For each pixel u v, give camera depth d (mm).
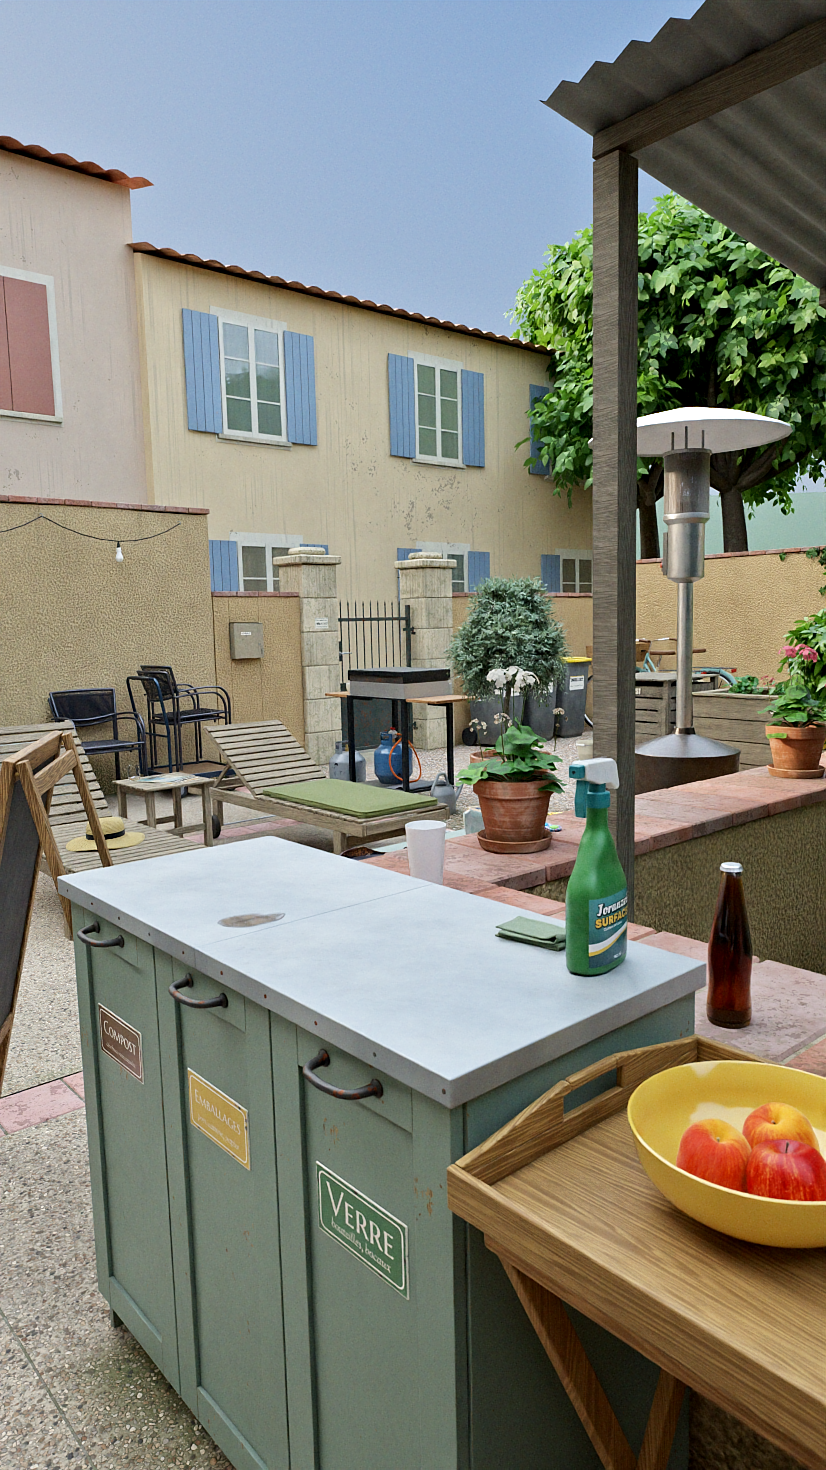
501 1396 1029
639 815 2708
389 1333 1080
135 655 7713
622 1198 911
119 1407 1630
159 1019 1459
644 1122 945
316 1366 1214
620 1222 875
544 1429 1085
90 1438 1569
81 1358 1742
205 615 8100
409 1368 1056
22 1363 1733
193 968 1352
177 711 7340
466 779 2280
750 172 2150
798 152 2068
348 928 1376
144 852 4264
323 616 8848
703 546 3884
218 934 1362
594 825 1177
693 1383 724
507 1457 1044
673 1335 716
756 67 1739
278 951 1285
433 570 9708
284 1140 1202
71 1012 3316
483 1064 946
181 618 7957
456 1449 992
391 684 6767
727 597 10808
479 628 5868
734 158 2090
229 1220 1362
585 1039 1053
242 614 8337
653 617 11586
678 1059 1144
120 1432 1579
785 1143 863
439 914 1431
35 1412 1624
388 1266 1064
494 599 5967
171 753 7995
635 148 1983
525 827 2297
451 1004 1095
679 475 3817
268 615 8513
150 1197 1578
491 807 2304
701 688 8186
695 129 1995
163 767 7871
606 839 1176
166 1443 1556
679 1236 853
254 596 8396
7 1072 2876
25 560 7085
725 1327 743
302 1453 1249
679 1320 711
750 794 2982
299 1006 1114
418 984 1157
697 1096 996
